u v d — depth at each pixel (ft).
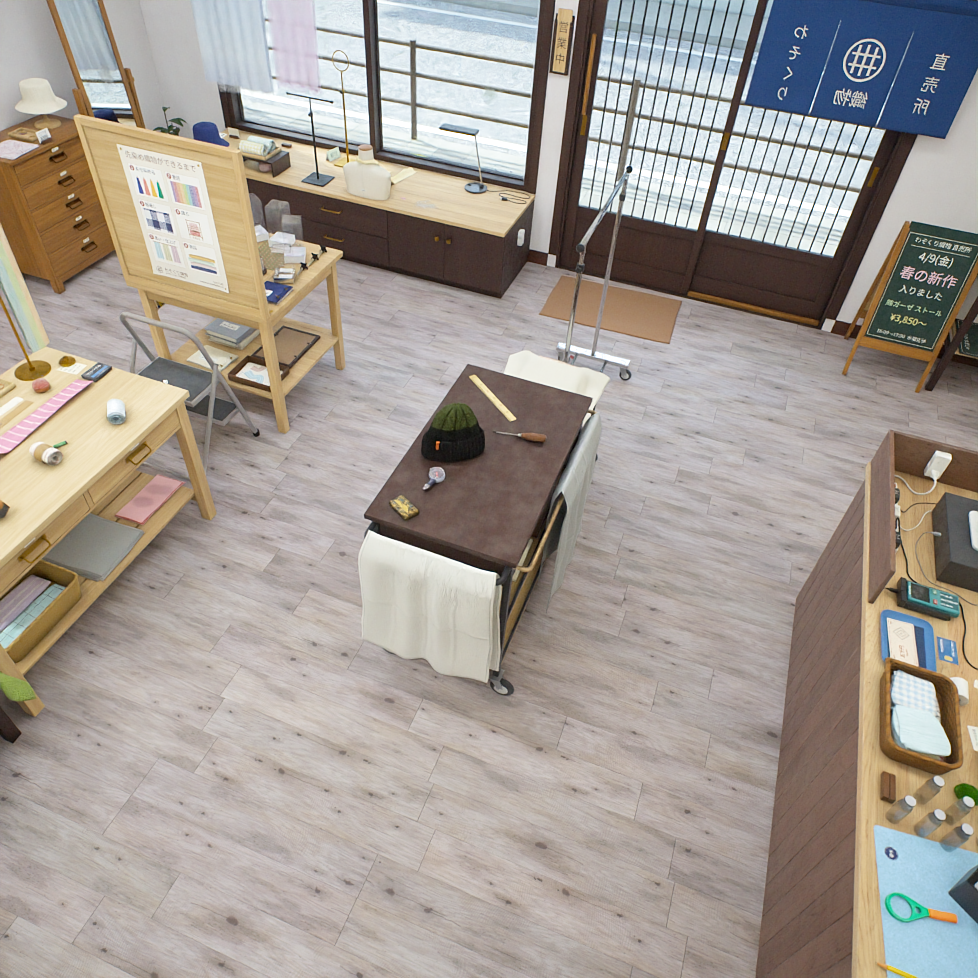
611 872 8.433
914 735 6.284
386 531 8.515
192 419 13.518
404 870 8.346
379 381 14.571
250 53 16.327
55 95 16.201
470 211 16.259
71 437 9.478
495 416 9.614
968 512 8.081
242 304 11.553
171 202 10.746
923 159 13.867
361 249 17.199
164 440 10.203
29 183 14.709
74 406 9.899
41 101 14.960
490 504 8.510
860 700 6.851
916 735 6.284
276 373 12.459
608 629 10.752
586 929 8.015
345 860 8.391
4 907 7.903
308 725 9.503
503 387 10.049
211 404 11.603
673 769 9.321
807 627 9.783
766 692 10.150
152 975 7.539
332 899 8.105
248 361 13.478
